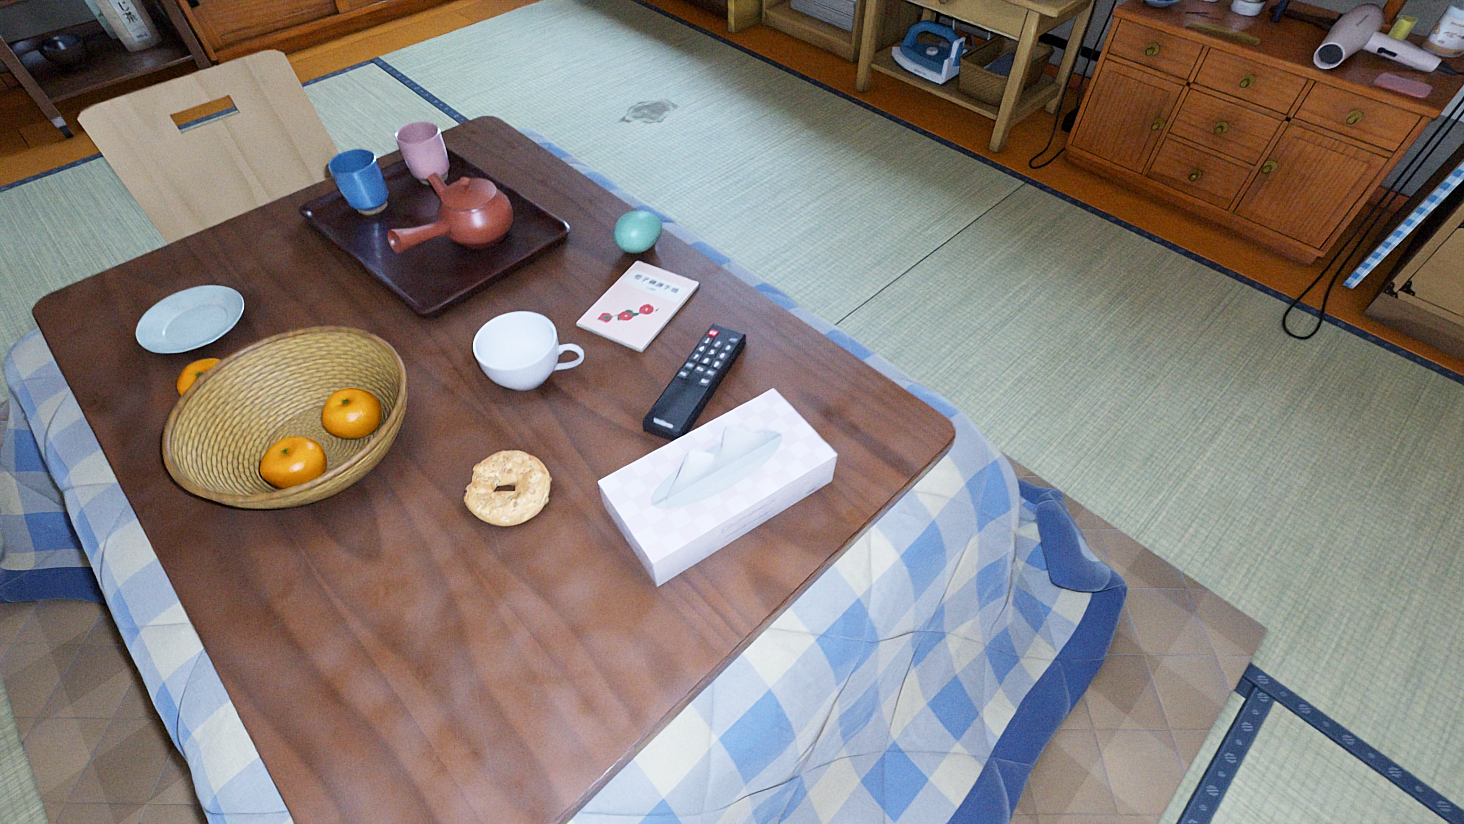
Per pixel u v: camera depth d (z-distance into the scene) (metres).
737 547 0.757
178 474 0.711
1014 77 1.858
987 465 0.904
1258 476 1.324
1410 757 1.019
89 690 1.072
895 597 0.807
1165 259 1.721
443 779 0.616
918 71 2.096
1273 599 1.171
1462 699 1.070
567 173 1.202
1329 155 1.543
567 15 2.600
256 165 1.470
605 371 0.917
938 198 1.880
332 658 0.682
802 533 0.767
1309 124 1.541
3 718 1.054
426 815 0.598
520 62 2.368
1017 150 2.025
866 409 0.876
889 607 0.803
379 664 0.679
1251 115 1.607
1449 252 1.424
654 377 0.910
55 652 1.108
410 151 1.110
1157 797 0.980
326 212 1.121
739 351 0.926
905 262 1.715
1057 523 1.132
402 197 1.147
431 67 2.346
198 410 0.790
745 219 1.823
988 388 1.461
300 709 0.653
